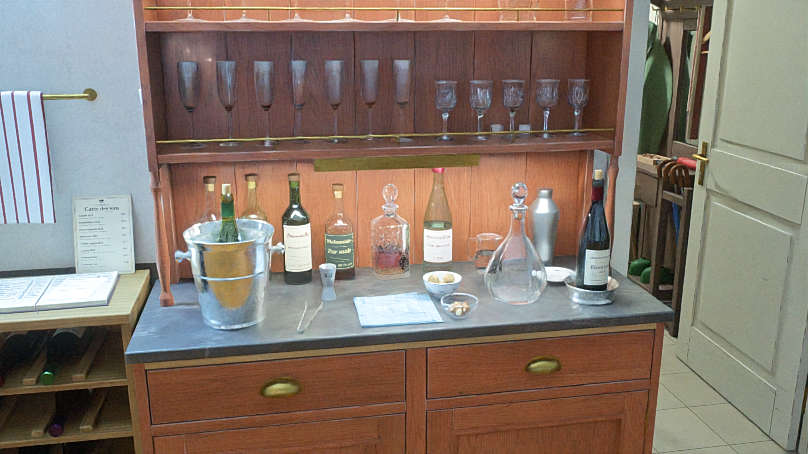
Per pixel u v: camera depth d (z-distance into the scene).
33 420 1.836
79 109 1.882
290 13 1.884
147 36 1.663
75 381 1.743
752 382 3.019
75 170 1.919
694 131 3.979
